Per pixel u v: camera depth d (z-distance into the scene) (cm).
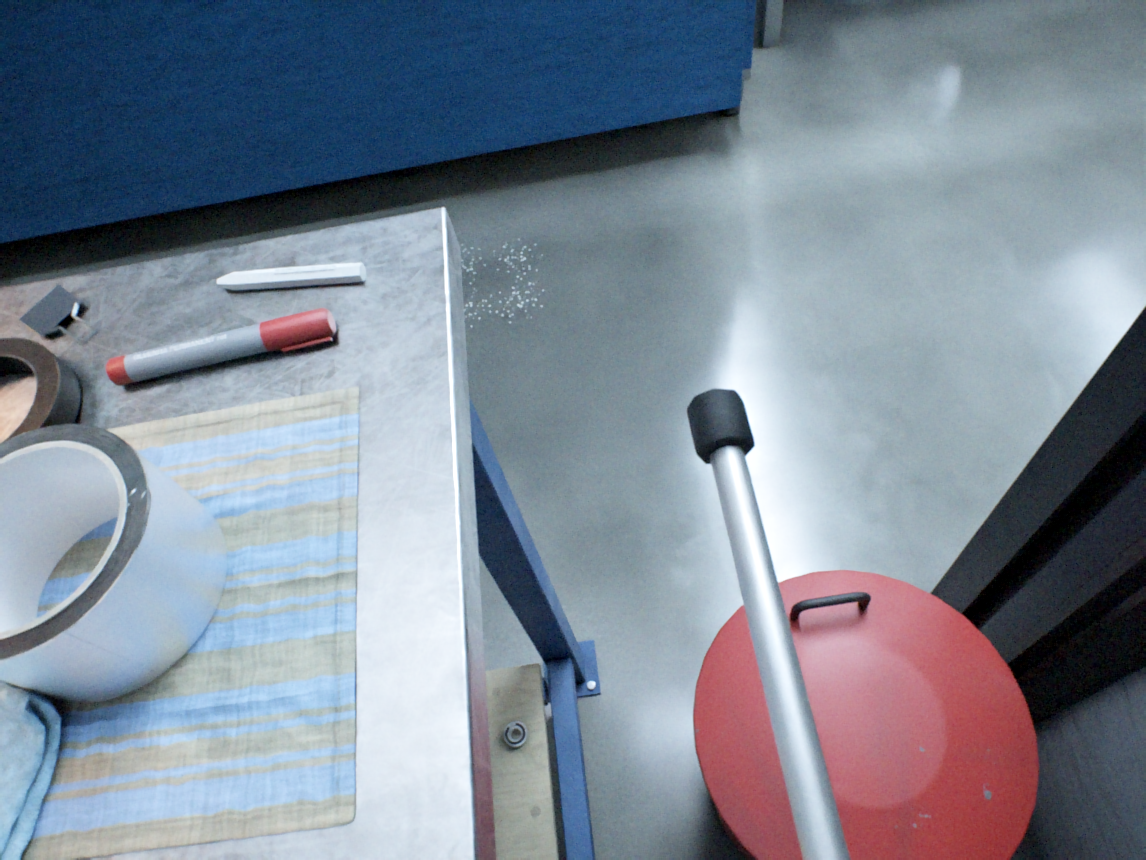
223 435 45.4
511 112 164.8
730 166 177.7
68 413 46.8
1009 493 89.4
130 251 188.3
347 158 169.6
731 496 15.3
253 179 171.3
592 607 131.3
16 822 35.7
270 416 45.7
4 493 38.4
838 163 174.1
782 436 142.6
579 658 119.7
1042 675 93.6
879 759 74.1
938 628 80.4
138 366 47.1
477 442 62.9
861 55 190.7
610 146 185.8
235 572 41.0
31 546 40.8
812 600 79.7
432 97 159.8
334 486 42.8
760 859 72.9
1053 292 150.7
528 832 99.7
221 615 39.9
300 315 47.1
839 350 150.2
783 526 134.2
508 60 154.9
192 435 45.6
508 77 158.0
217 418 46.1
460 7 145.0
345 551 40.8
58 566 42.4
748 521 14.9
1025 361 144.1
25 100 150.3
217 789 35.7
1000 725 75.3
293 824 34.6
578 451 146.3
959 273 155.5
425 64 153.6
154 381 48.2
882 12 197.7
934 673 77.5
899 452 138.3
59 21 138.8
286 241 52.9
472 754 35.3
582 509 140.4
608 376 153.7
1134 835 84.1
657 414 148.1
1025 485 85.5
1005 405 140.2
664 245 168.5
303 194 190.7
